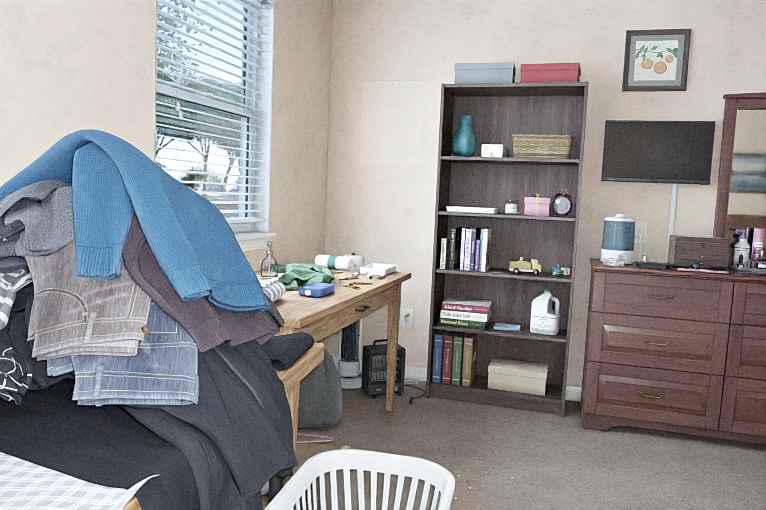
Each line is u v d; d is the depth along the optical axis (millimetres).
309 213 3704
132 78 2152
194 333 1048
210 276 1194
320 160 3807
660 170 3251
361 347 3959
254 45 2970
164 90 2455
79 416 1023
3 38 1651
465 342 3452
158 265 1105
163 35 2340
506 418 3232
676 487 2491
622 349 3020
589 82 3398
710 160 3173
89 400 951
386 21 3721
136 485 806
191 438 938
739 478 2592
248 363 1160
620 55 3336
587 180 3447
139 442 956
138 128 2202
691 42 3223
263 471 1027
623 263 3026
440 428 3053
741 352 2858
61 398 1107
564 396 3278
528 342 3601
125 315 1007
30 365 1083
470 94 3519
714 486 2509
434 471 1706
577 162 3160
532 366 3472
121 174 1088
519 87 3238
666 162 3238
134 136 2185
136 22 2148
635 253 3402
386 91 3760
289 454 1074
